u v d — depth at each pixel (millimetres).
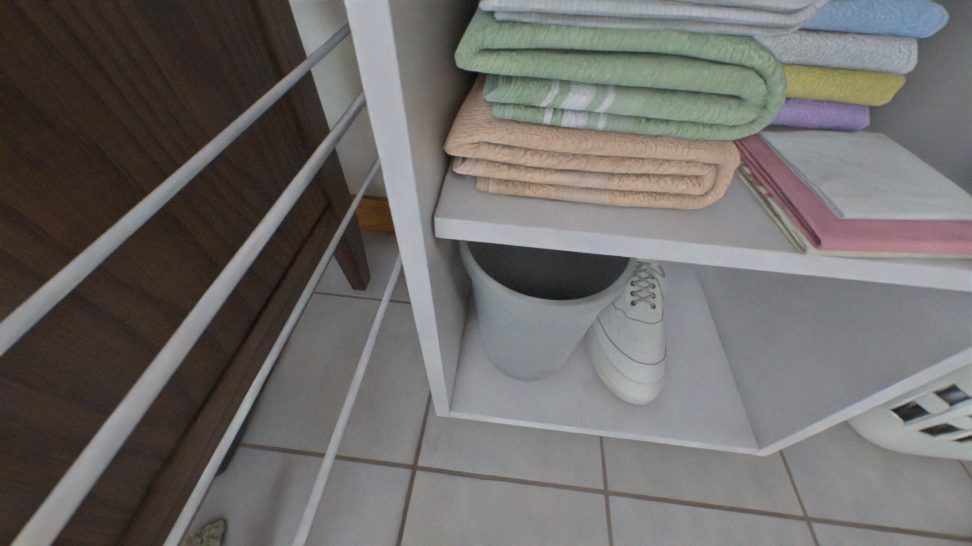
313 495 232
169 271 266
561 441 491
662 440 428
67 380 209
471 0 307
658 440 429
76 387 214
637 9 165
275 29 341
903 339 280
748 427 433
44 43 185
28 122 182
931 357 261
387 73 149
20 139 180
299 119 398
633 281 452
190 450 295
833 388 334
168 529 282
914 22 255
